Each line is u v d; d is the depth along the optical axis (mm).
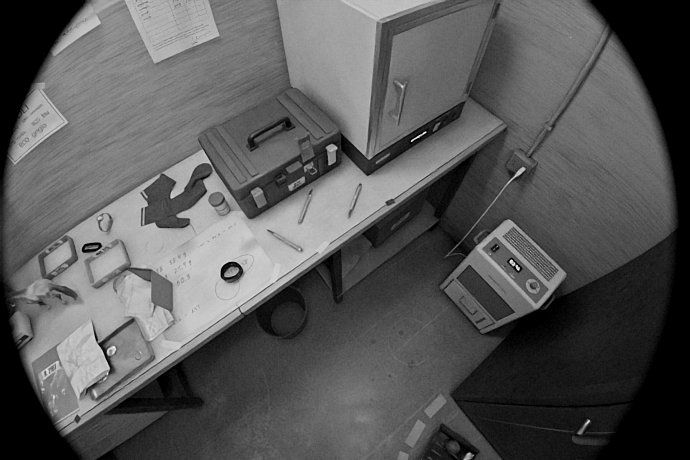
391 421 1440
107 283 855
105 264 878
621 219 928
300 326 1484
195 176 1027
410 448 1380
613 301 820
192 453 1374
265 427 1437
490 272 1240
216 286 847
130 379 730
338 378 1541
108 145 860
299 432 1425
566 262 1241
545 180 1126
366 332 1646
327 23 712
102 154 866
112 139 856
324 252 889
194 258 888
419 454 1365
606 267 1073
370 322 1670
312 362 1580
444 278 1778
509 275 1166
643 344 509
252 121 929
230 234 923
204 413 1465
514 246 1224
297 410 1473
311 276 1802
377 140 888
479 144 1075
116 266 874
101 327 793
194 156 1076
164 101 884
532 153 1099
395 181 1003
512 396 868
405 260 1837
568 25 745
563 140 975
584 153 933
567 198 1082
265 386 1528
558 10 741
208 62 884
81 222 973
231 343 1631
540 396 728
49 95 642
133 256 895
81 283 855
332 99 914
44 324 792
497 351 1442
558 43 805
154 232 933
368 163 956
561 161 1024
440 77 854
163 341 776
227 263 847
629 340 577
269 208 964
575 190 1035
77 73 661
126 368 739
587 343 754
